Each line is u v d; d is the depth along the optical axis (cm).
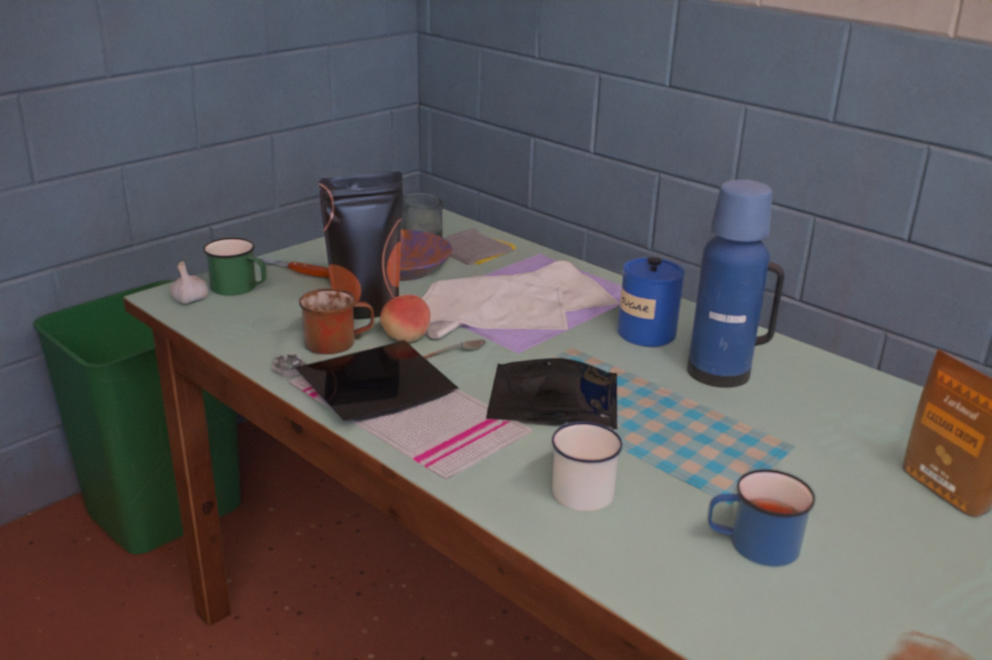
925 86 180.8
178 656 196.4
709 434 137.7
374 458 130.6
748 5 200.9
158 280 239.4
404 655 198.5
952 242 186.5
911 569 113.2
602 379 149.7
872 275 200.2
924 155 185.3
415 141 285.3
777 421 141.5
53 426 232.1
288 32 242.2
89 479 223.9
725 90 210.4
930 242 189.5
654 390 148.3
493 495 123.6
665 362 156.5
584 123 240.3
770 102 203.9
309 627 204.7
